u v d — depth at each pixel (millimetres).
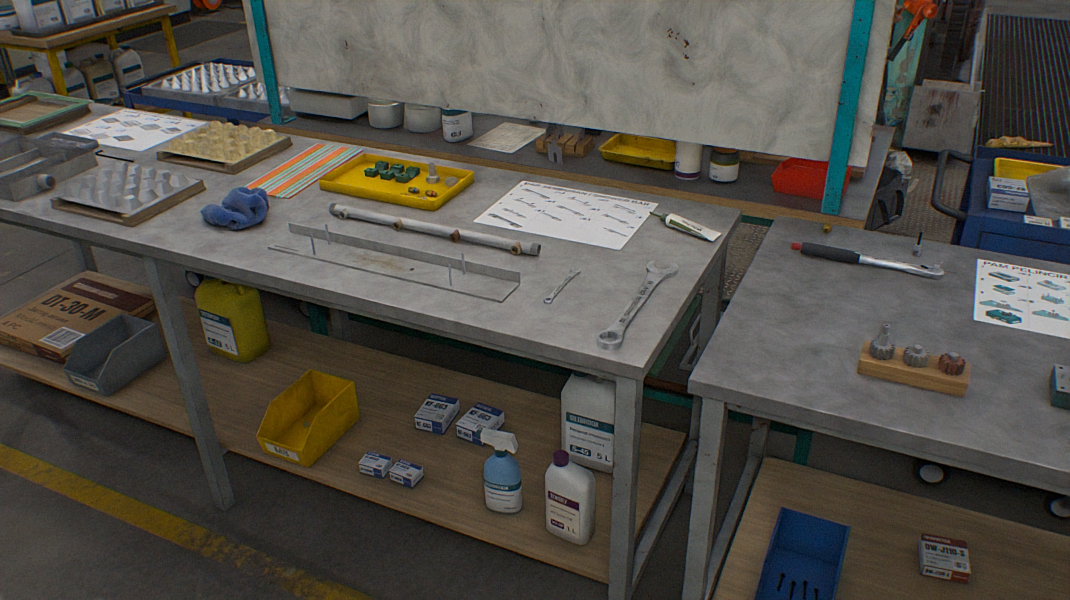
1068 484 1228
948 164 4462
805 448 2358
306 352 2669
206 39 7067
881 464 2498
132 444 2637
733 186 2116
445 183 2141
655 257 1804
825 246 1773
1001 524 1992
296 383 2323
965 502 2357
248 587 2151
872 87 1807
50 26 4169
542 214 1995
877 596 1823
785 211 2012
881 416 1337
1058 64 6055
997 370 1435
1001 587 1835
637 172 2204
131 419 2744
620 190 2107
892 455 2530
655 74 2002
